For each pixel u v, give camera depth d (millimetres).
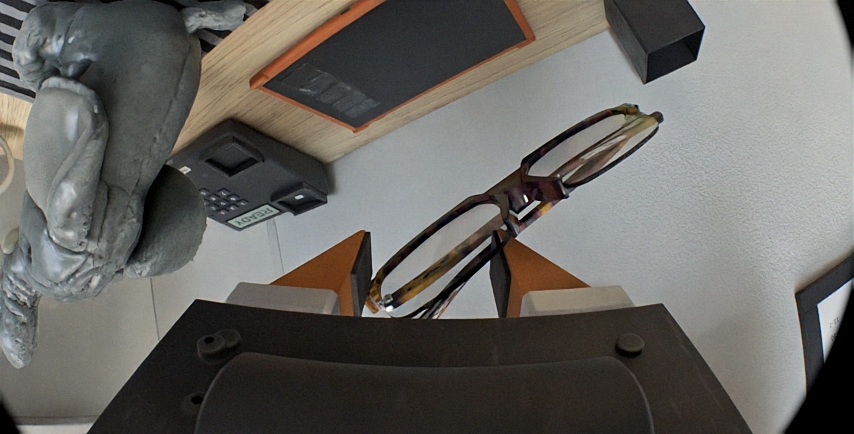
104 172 218
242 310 84
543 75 514
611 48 473
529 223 157
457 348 73
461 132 555
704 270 365
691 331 356
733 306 335
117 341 716
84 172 168
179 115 273
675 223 396
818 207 293
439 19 381
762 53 361
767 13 359
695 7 419
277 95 429
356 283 125
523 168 160
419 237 162
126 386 55
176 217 273
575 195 464
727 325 333
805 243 296
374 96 481
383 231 580
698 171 392
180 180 293
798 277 293
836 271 249
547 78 510
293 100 446
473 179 532
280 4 326
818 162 301
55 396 507
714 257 362
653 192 417
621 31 402
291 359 54
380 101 495
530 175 151
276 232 679
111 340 703
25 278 196
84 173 168
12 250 193
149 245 253
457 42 422
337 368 52
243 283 104
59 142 187
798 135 322
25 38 189
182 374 62
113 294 762
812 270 283
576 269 444
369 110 508
